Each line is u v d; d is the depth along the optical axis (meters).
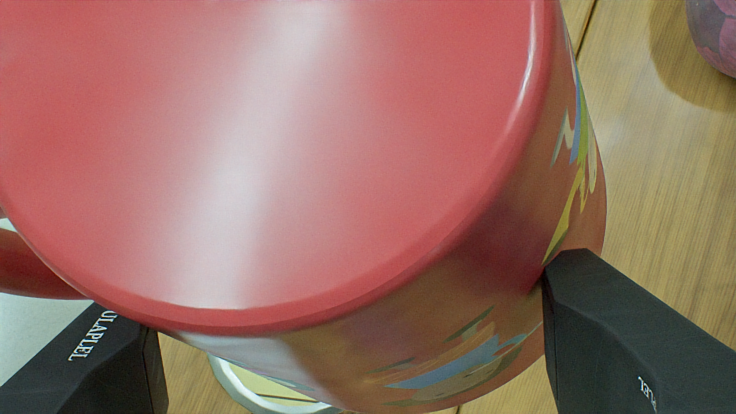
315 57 0.225
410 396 0.302
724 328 0.627
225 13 0.230
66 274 0.227
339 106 0.222
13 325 1.460
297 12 0.227
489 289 0.250
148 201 0.225
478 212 0.216
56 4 0.237
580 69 0.636
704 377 0.231
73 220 0.227
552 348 0.269
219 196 0.223
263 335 0.220
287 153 0.222
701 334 0.244
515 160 0.217
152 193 0.225
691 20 0.604
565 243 0.279
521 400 0.620
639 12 0.640
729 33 0.586
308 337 0.225
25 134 0.233
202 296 0.220
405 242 0.215
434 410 0.328
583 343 0.257
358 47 0.223
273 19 0.228
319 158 0.221
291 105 0.224
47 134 0.232
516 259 0.250
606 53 0.637
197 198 0.224
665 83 0.637
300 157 0.221
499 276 0.249
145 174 0.226
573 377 0.262
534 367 0.621
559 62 0.228
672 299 0.627
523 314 0.283
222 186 0.223
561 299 0.260
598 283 0.264
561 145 0.243
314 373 0.261
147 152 0.227
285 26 0.227
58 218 0.228
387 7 0.224
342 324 0.222
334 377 0.266
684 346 0.241
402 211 0.216
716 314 0.628
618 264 0.628
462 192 0.215
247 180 0.222
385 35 0.223
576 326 0.257
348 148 0.220
